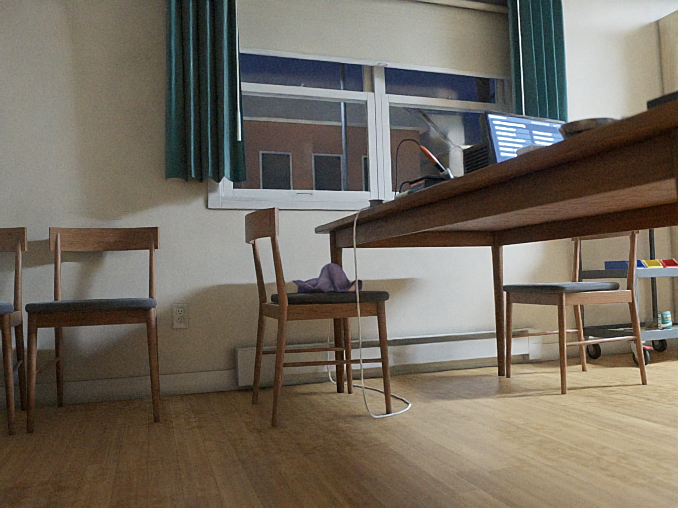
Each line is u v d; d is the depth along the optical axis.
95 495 1.339
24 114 2.407
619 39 3.503
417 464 1.503
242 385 2.598
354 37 3.020
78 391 2.428
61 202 2.442
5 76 2.388
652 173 0.915
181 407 2.295
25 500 1.312
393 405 2.218
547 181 1.163
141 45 2.575
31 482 1.436
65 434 1.910
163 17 2.611
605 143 0.950
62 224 2.441
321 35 2.959
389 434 1.805
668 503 1.180
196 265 2.619
